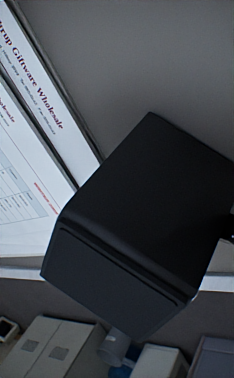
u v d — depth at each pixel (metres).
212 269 0.296
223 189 0.203
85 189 0.172
